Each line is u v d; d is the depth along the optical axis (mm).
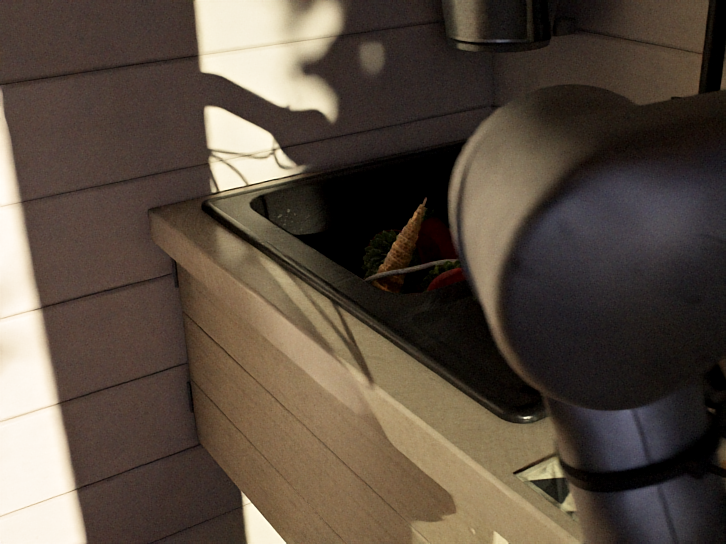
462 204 244
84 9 1037
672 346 205
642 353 205
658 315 200
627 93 1194
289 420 1011
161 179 1163
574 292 198
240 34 1155
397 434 744
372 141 1326
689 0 1076
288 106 1229
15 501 1204
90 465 1249
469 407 727
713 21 957
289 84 1219
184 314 1234
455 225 244
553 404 259
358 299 894
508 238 198
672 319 201
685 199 191
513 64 1366
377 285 1109
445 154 1326
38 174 1073
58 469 1224
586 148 197
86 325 1175
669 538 253
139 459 1291
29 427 1178
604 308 199
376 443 846
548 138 213
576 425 257
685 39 1095
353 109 1289
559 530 593
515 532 634
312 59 1225
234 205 1145
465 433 694
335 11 1219
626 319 200
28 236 1092
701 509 253
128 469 1288
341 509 951
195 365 1247
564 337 203
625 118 208
